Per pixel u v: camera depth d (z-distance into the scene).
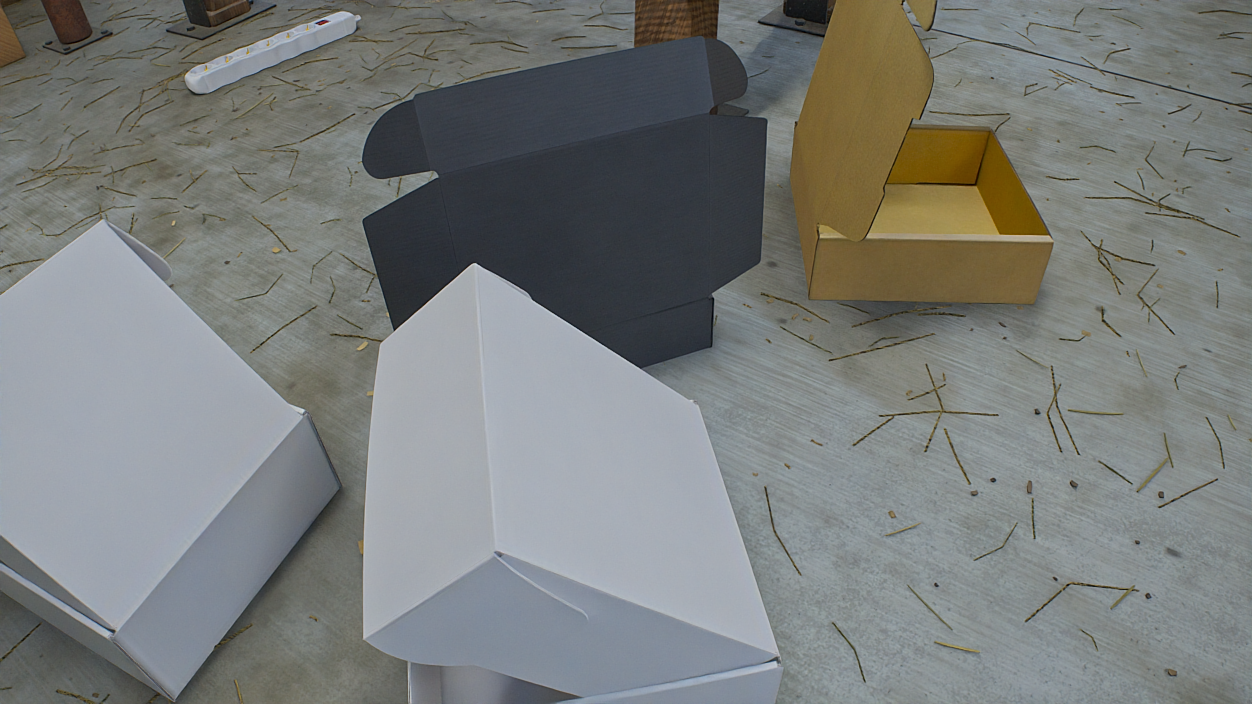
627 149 0.659
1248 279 0.880
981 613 0.603
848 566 0.642
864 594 0.623
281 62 1.455
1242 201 0.999
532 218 0.665
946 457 0.717
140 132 1.286
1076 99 1.218
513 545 0.371
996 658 0.575
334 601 0.638
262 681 0.587
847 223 0.783
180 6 1.769
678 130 0.665
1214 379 0.767
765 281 0.910
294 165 1.159
